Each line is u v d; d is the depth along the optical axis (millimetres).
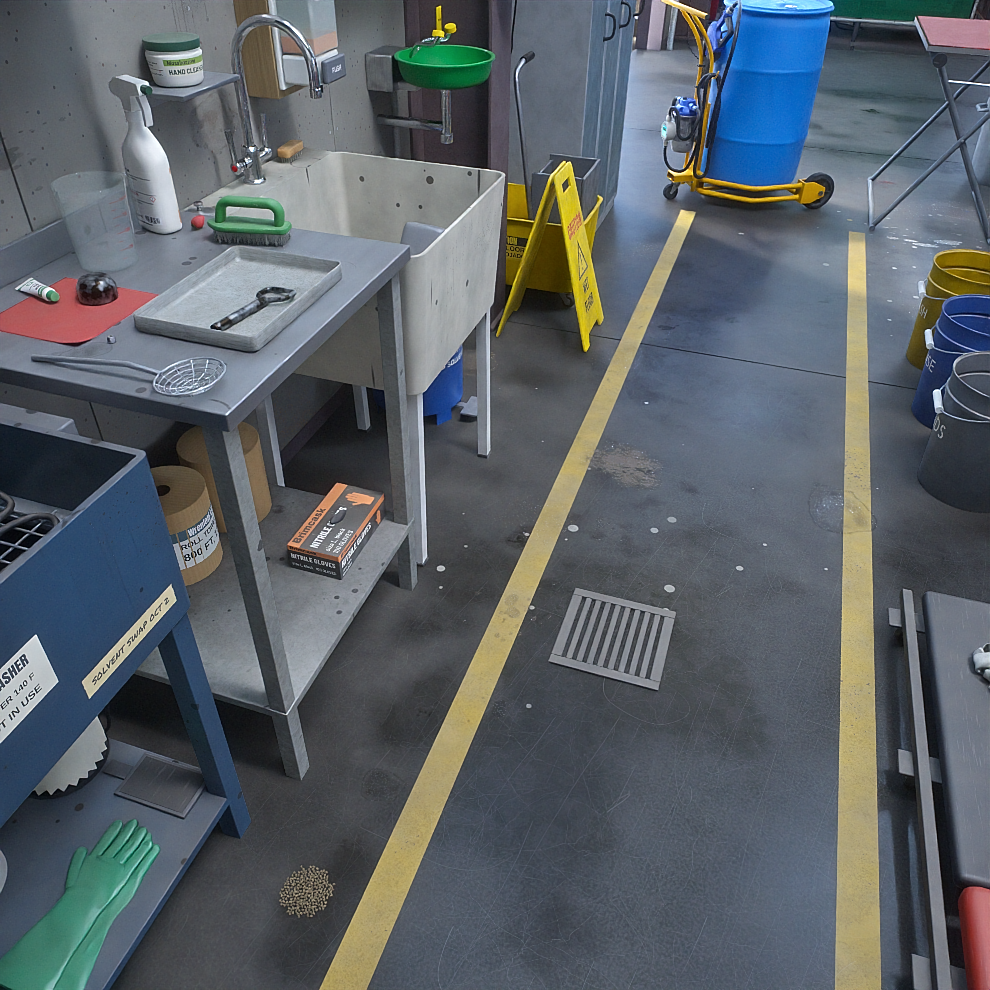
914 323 3381
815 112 5905
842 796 1716
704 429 2761
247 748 1785
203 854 1601
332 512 1947
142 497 1113
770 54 3919
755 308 3466
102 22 1561
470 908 1528
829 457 2647
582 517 2399
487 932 1496
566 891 1555
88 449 1128
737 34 3703
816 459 2638
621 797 1708
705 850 1622
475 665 1970
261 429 2137
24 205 1484
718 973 1447
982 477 2365
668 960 1463
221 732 1466
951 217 4324
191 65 1653
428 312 1806
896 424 2801
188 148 1858
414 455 2024
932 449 2468
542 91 3322
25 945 1318
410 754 1780
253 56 1956
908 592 2040
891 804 1704
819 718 1867
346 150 2527
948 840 1538
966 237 4112
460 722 1845
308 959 1456
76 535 1010
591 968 1451
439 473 2553
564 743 1806
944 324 2628
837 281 3687
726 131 4193
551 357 3121
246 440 1942
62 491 1203
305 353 1325
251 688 1635
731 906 1538
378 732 1821
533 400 2885
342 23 2355
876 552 2301
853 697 1913
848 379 3026
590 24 3128
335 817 1664
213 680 1649
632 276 3696
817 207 4380
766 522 2394
